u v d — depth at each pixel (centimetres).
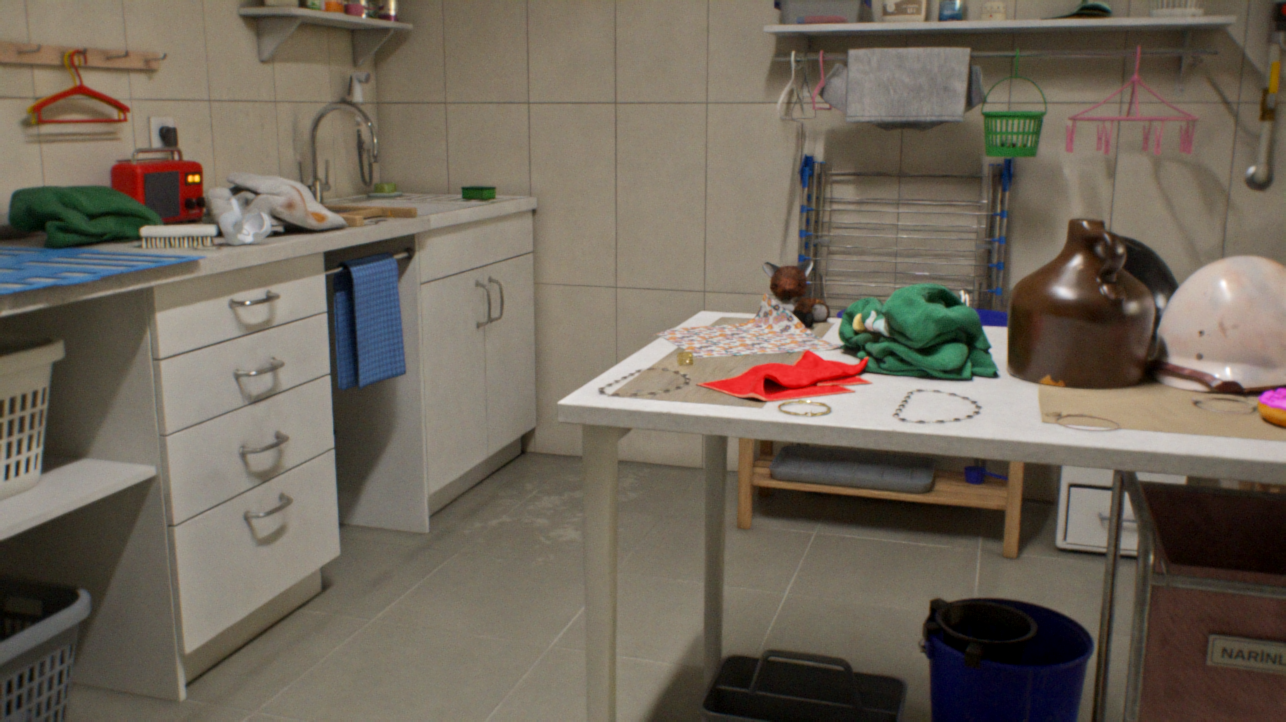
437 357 331.3
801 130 360.8
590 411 153.1
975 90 321.2
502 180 394.0
